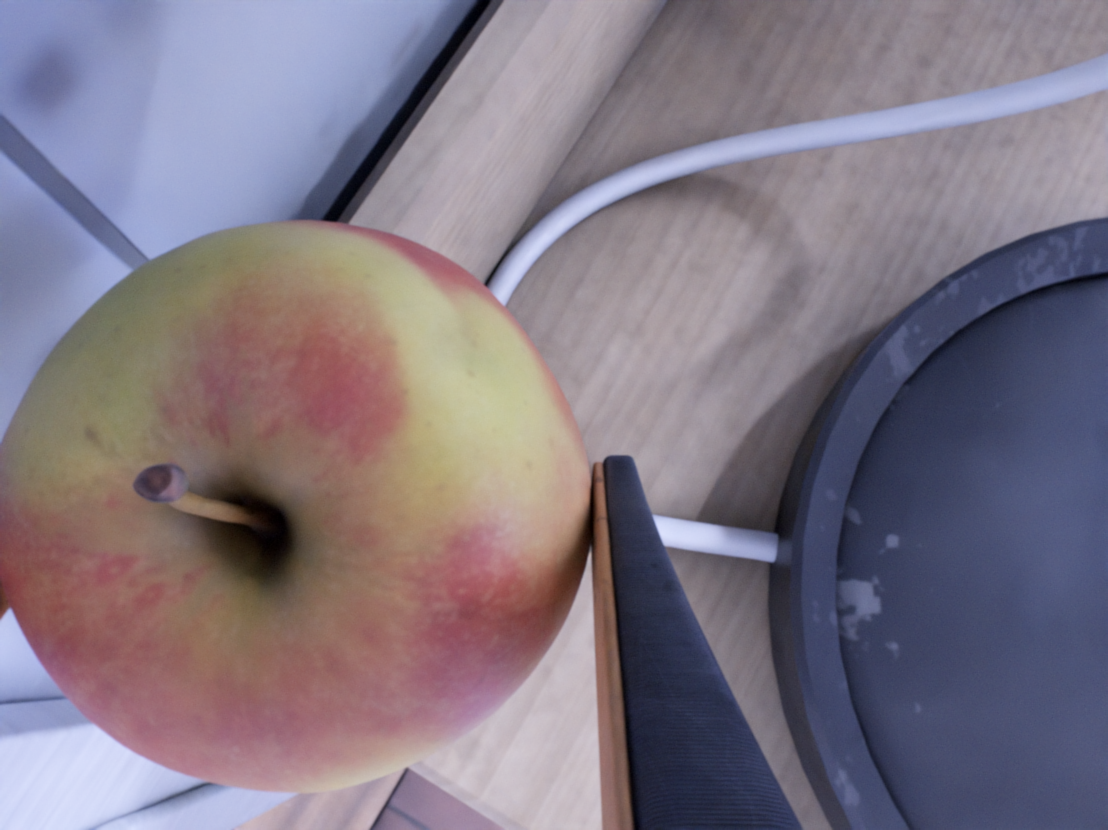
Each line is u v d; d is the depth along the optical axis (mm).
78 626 81
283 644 81
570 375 224
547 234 227
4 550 84
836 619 193
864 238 233
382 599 80
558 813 199
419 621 80
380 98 186
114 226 133
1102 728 188
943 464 202
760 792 60
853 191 237
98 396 81
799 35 249
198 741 83
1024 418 205
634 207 236
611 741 66
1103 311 211
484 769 201
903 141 240
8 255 118
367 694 81
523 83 180
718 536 206
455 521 80
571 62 199
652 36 249
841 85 245
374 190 171
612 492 96
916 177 238
